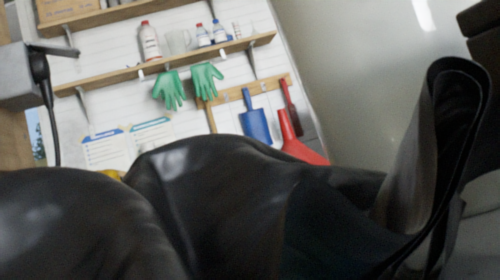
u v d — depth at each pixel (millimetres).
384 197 209
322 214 185
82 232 203
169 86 2946
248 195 272
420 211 179
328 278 209
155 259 170
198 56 3046
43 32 3058
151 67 2986
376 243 176
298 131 3044
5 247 208
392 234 169
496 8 244
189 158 307
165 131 3104
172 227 274
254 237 256
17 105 807
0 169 710
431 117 189
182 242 274
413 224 180
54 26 3011
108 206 203
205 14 3282
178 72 2973
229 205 274
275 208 262
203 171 299
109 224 195
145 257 172
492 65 255
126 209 197
